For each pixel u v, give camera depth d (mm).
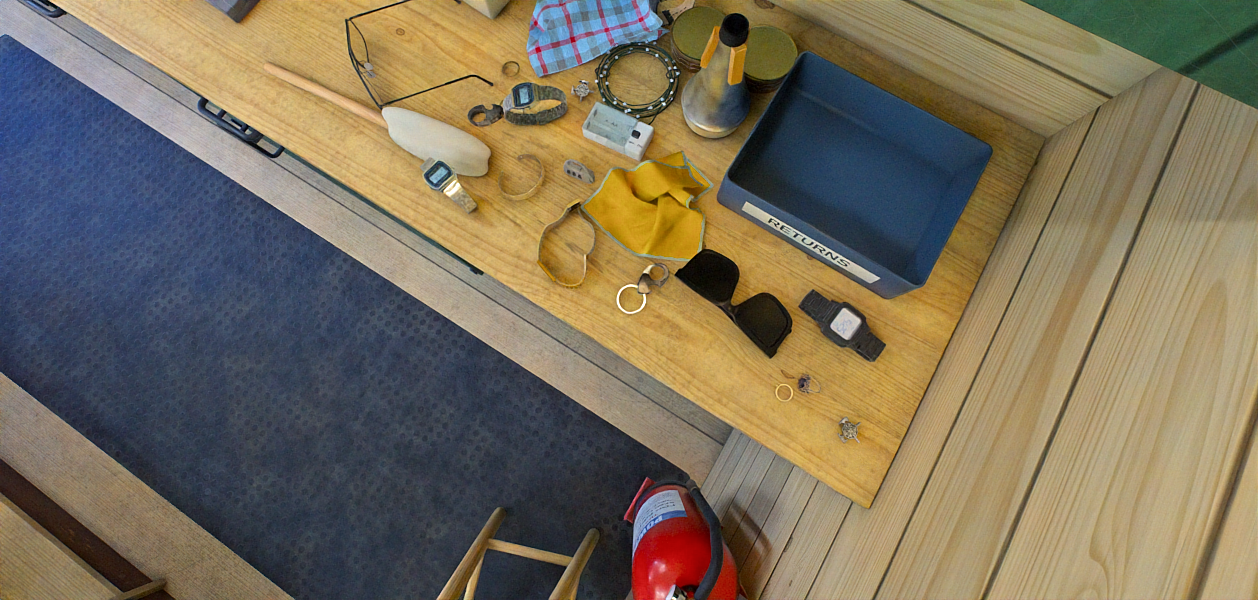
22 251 1570
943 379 550
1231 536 241
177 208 1592
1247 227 319
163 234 1574
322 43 677
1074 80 551
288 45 677
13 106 1683
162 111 1673
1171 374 312
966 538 394
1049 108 596
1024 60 562
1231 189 345
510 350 1480
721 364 575
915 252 591
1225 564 237
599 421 1429
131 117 1668
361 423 1439
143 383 1474
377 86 661
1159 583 257
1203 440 275
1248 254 309
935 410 531
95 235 1578
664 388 1448
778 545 710
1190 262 343
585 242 610
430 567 1353
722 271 572
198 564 1369
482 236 614
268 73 668
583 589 1335
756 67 628
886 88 647
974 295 587
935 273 594
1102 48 508
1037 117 614
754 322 560
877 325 582
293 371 1474
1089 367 374
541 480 1396
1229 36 213
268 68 656
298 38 679
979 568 367
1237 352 284
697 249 601
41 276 1551
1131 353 347
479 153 616
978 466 426
